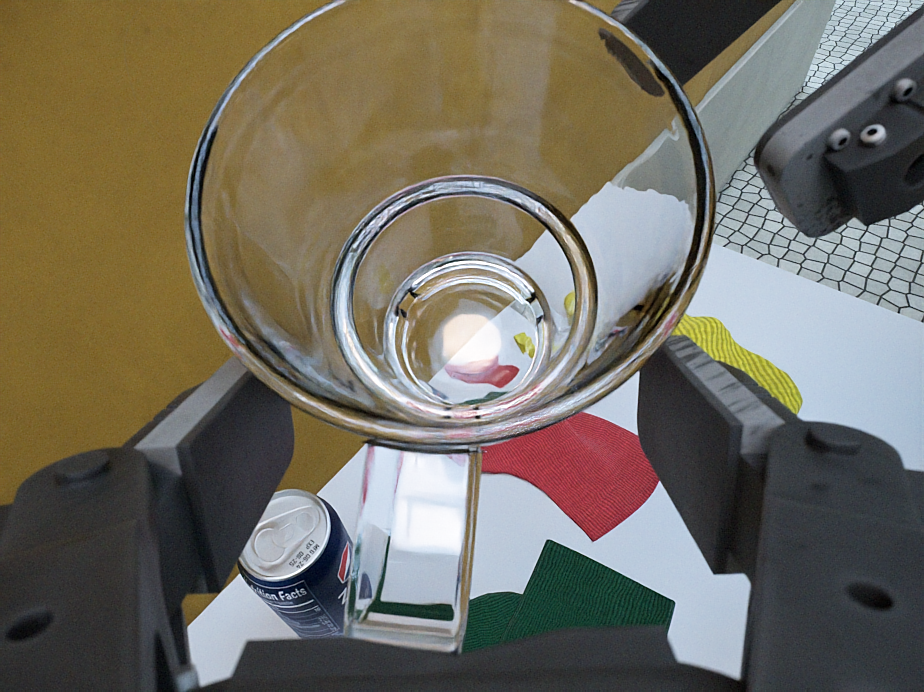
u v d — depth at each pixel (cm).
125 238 44.3
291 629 40.3
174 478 7.1
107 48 37.9
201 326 53.7
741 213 206.0
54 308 42.4
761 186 215.4
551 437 47.1
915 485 6.4
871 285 180.6
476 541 43.7
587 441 47.9
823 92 8.1
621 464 46.8
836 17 305.0
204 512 7.4
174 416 7.9
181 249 48.6
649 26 11.7
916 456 46.4
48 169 38.2
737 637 38.7
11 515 5.7
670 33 11.9
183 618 7.1
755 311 57.1
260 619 40.9
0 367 41.2
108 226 42.9
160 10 39.4
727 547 7.6
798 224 9.1
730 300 58.2
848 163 7.9
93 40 37.1
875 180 8.0
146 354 50.3
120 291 45.9
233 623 40.8
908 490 5.5
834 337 54.6
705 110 151.9
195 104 44.2
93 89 38.3
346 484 47.2
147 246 46.1
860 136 8.0
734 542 7.4
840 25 298.7
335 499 46.4
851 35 290.8
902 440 47.4
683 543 42.9
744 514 7.1
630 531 43.6
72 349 44.8
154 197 44.8
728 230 200.5
